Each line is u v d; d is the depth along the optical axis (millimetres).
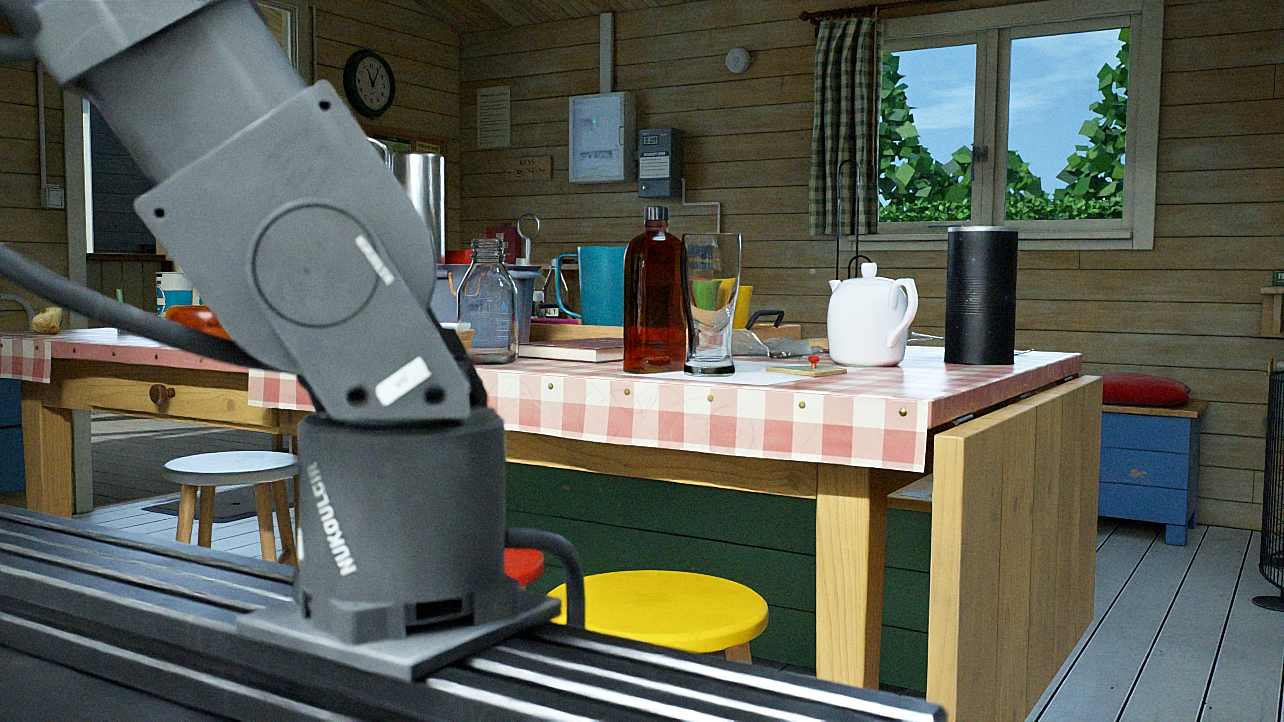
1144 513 3694
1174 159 3941
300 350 288
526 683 301
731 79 4832
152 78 291
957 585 1154
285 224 285
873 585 1294
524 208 5463
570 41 5261
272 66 297
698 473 1383
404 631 310
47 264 3857
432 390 327
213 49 293
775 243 4769
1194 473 3802
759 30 4748
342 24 4948
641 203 5109
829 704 286
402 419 318
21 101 3755
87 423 3996
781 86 4710
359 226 288
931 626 1171
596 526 2543
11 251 277
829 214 4473
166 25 286
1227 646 2659
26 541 442
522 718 279
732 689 290
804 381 1338
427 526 310
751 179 4810
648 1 4970
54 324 2177
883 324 1540
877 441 1186
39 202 3823
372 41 5106
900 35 4417
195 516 3935
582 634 333
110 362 1990
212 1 291
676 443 1320
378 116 5151
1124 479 3720
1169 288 3974
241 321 294
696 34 4908
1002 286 1597
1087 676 2451
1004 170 4281
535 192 5422
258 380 1703
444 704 293
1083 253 4119
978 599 1221
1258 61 3789
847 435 1205
